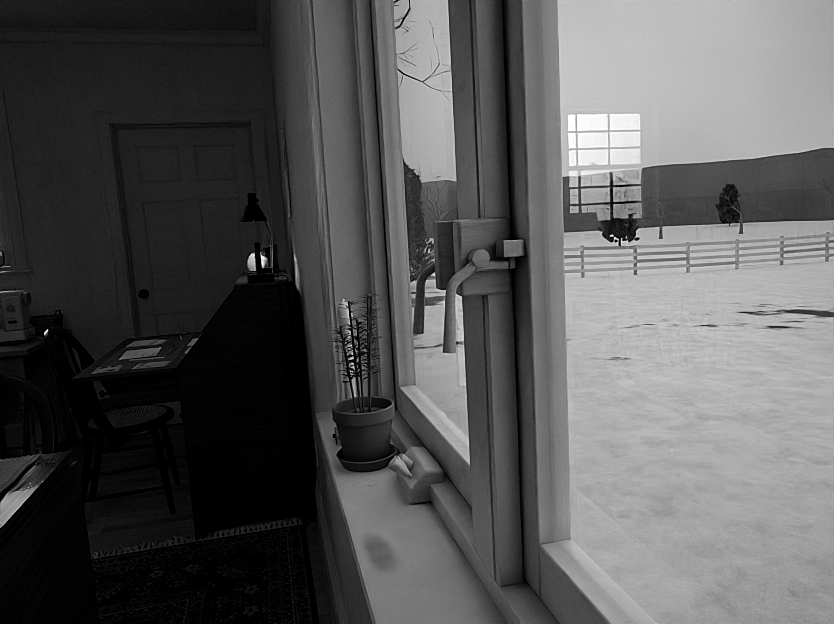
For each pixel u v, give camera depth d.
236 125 4.078
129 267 4.020
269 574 2.290
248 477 2.617
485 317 0.610
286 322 2.580
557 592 0.569
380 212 1.224
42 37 3.674
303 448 2.660
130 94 3.859
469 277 0.586
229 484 2.601
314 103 1.217
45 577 1.336
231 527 2.692
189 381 2.512
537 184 0.560
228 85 3.991
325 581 2.214
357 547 0.794
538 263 0.569
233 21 3.723
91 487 3.057
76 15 3.482
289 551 2.449
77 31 3.698
